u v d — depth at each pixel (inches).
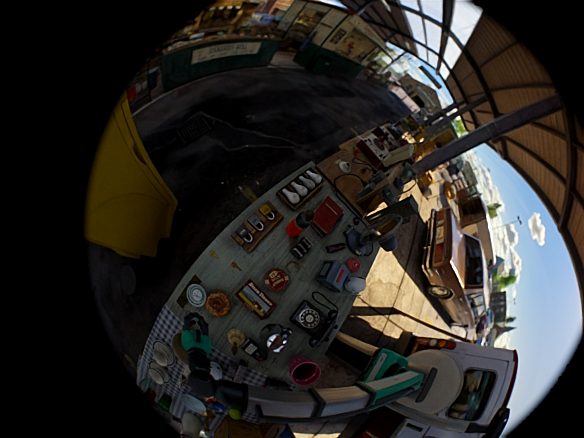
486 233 191.60
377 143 51.57
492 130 49.94
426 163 98.03
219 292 16.90
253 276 21.90
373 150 48.58
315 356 23.26
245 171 51.58
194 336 7.28
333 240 33.56
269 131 62.24
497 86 57.75
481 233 197.68
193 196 36.38
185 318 8.34
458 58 87.50
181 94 25.39
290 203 29.34
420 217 136.29
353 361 33.34
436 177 244.77
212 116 42.38
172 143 28.66
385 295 80.44
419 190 155.60
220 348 14.00
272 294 22.96
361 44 120.59
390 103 251.23
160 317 8.41
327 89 110.56
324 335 21.64
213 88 40.86
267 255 24.37
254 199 52.06
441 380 24.04
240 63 47.25
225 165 46.27
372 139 51.24
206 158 40.84
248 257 22.23
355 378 53.58
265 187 55.90
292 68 90.83
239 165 50.24
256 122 58.34
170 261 26.74
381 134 54.01
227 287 18.64
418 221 130.36
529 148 64.06
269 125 62.90
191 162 36.16
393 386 12.91
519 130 69.32
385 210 44.04
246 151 53.07
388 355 22.07
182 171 33.34
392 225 27.40
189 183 35.49
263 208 24.96
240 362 14.20
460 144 72.58
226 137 47.38
